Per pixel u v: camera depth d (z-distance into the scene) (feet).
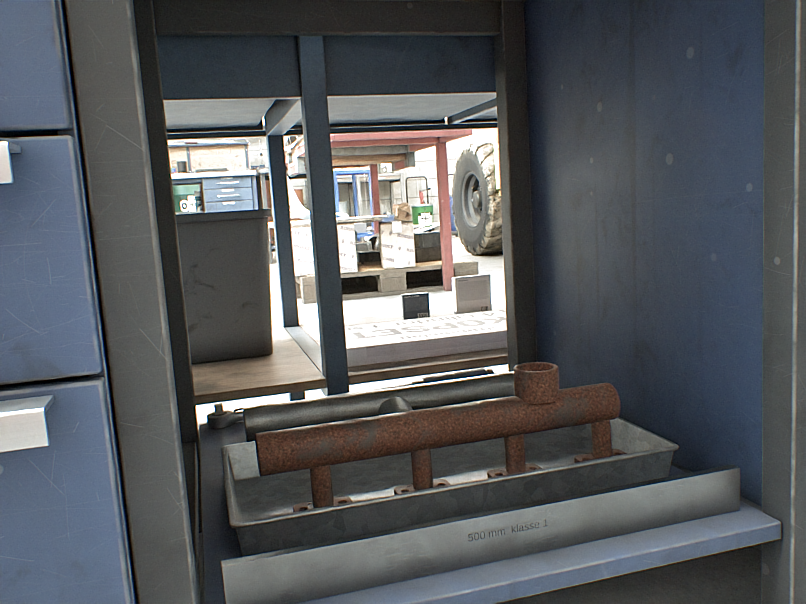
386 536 2.010
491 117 6.357
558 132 3.645
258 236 4.702
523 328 4.069
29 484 1.543
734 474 2.321
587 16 3.285
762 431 2.304
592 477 2.488
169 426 1.668
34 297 1.504
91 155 1.557
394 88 4.073
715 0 2.502
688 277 2.787
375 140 12.272
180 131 5.731
